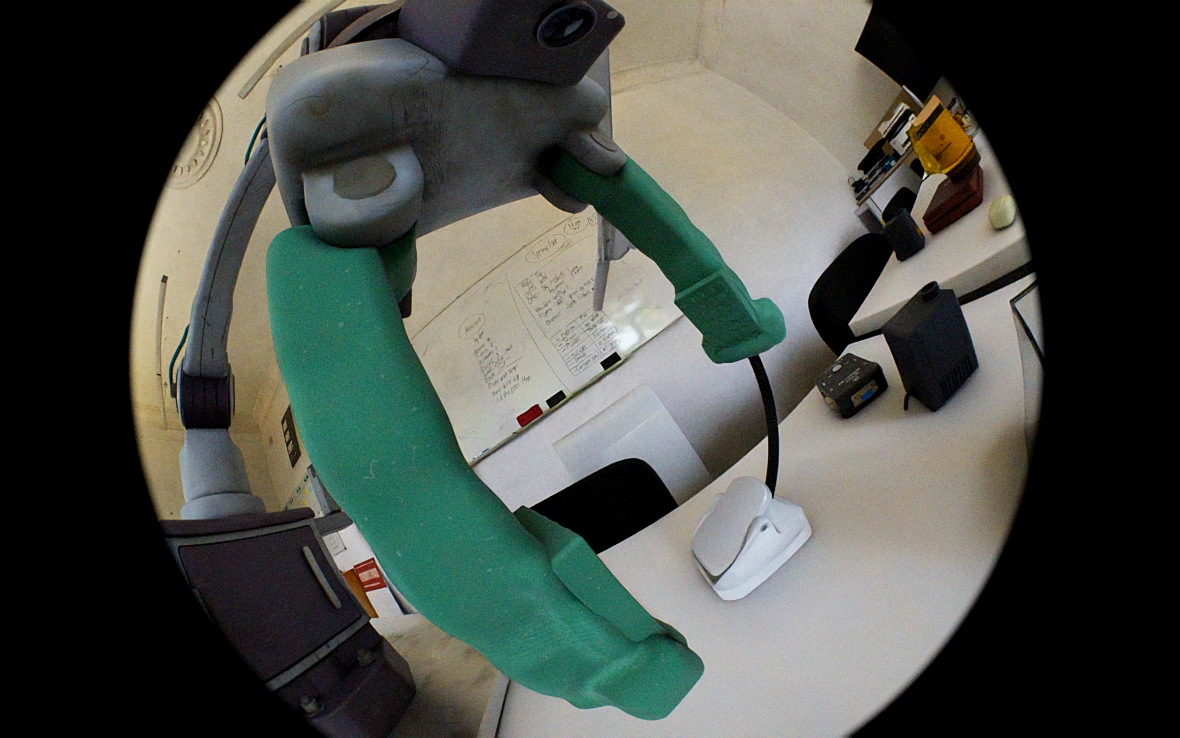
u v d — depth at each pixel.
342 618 0.095
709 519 0.165
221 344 0.081
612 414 0.818
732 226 1.502
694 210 1.553
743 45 1.176
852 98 0.750
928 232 0.158
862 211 0.924
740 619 0.089
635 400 0.829
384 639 0.120
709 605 0.116
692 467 0.774
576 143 0.055
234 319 1.065
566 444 0.790
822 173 1.467
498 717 0.059
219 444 0.072
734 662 0.062
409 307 0.102
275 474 1.852
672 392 1.410
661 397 1.414
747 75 1.530
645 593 0.166
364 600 1.307
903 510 0.058
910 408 0.101
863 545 0.068
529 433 1.479
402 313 0.099
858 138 1.042
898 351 0.107
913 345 0.084
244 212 0.072
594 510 0.344
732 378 1.374
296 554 0.100
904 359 0.101
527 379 1.505
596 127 0.061
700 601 0.124
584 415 1.454
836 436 0.169
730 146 1.608
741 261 1.461
